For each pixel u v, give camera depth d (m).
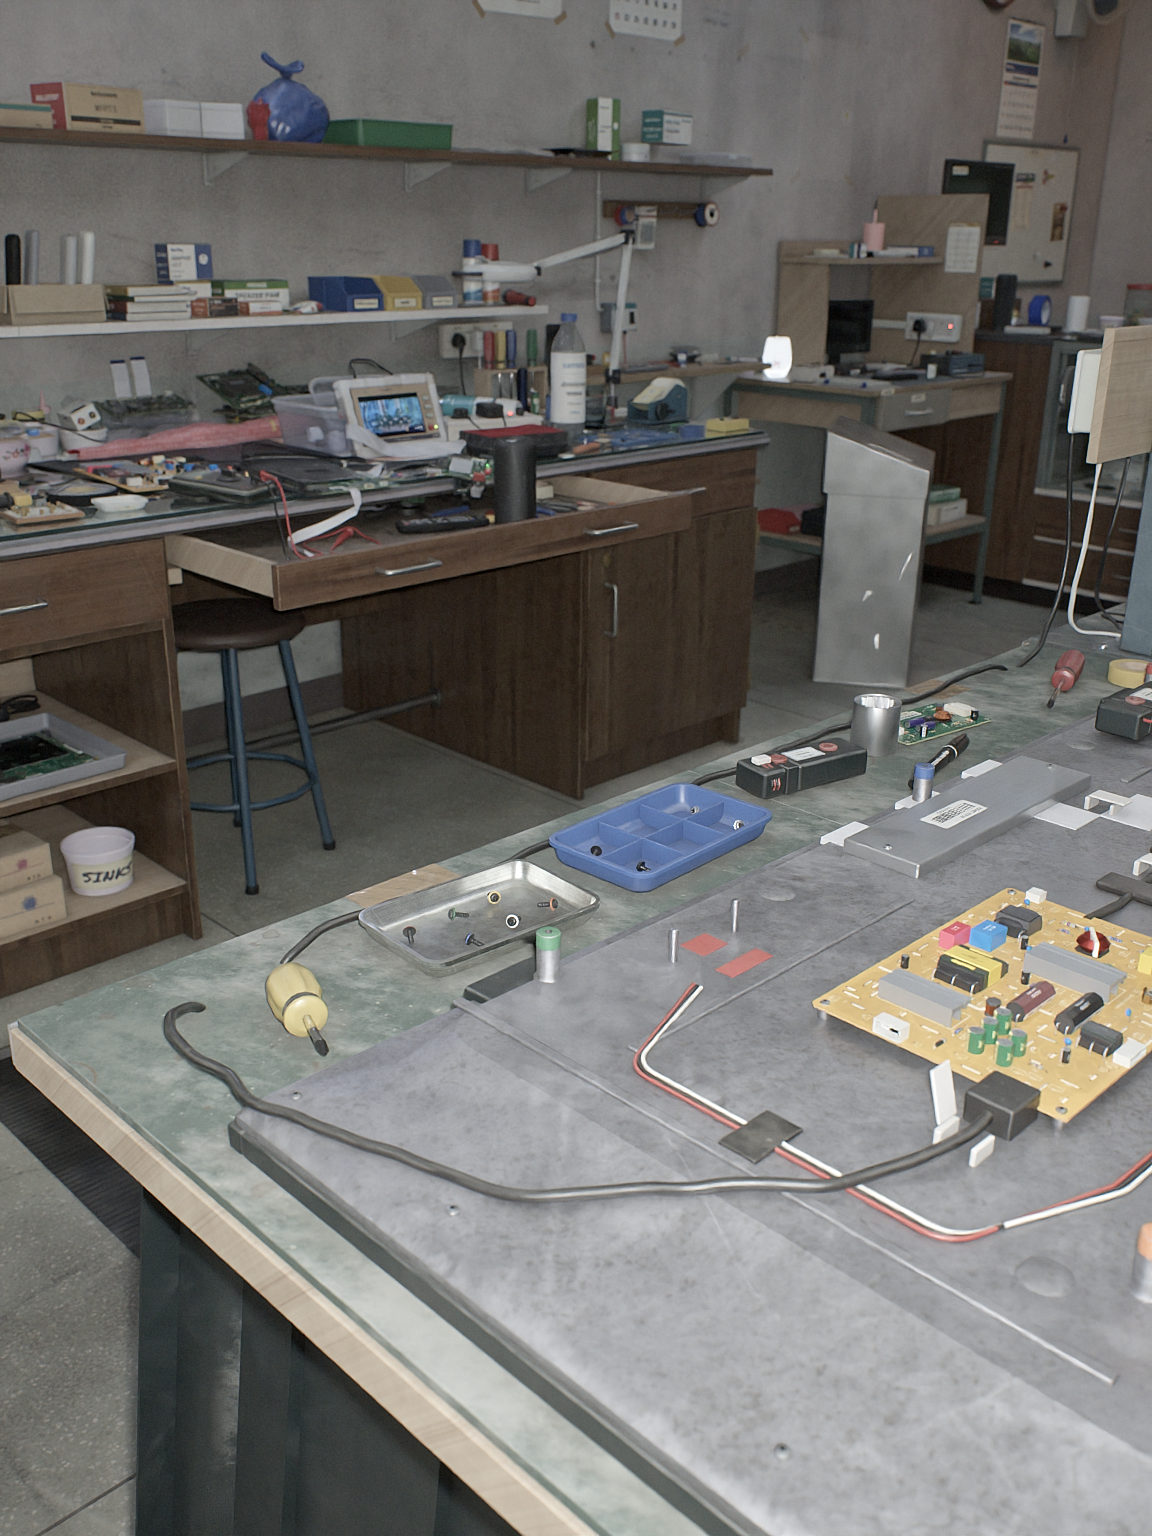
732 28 4.281
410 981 0.950
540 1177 0.704
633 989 0.853
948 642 4.606
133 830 2.712
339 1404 0.905
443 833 3.119
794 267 4.673
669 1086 0.753
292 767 3.485
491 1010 0.828
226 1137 0.786
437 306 3.520
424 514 2.811
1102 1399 0.558
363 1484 0.897
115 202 3.107
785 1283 0.625
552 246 4.013
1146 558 1.652
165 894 2.573
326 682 3.863
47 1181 1.976
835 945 0.908
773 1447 0.553
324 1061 0.859
